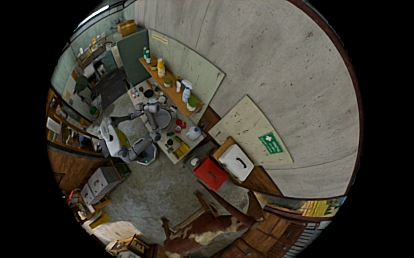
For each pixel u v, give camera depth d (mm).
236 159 705
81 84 793
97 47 873
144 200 1374
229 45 380
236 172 672
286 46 189
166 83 828
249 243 886
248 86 476
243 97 551
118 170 1163
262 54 300
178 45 593
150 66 868
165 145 1121
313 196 289
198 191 1797
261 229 1185
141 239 696
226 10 217
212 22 318
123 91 2089
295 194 539
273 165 666
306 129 306
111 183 728
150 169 1708
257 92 456
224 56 451
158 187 1609
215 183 925
